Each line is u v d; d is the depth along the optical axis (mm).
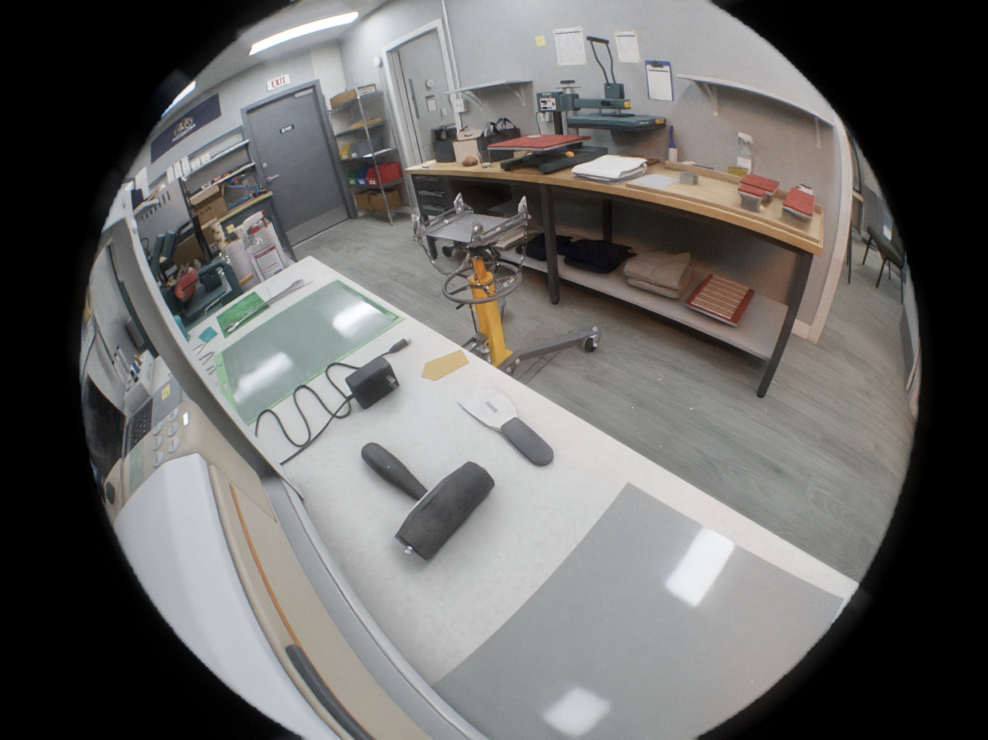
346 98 3123
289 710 73
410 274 2859
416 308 2434
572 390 1679
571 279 2054
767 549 256
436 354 546
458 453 406
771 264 1639
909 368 1101
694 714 154
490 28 1893
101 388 483
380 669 201
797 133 1073
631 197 1394
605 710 186
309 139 3692
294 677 101
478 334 1651
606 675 212
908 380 1090
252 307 815
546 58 1833
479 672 229
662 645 221
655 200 1319
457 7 1879
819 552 848
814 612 180
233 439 318
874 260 2307
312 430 462
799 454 1182
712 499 312
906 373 1166
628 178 1481
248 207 2988
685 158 1683
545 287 2395
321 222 4364
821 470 1092
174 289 1039
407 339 574
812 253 923
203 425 231
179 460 180
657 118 1544
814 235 913
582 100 1662
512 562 304
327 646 160
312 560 276
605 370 1743
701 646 209
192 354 252
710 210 1164
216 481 193
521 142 1723
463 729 162
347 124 3864
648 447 1383
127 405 604
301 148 3682
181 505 150
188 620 90
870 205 2330
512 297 2356
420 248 3255
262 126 3157
